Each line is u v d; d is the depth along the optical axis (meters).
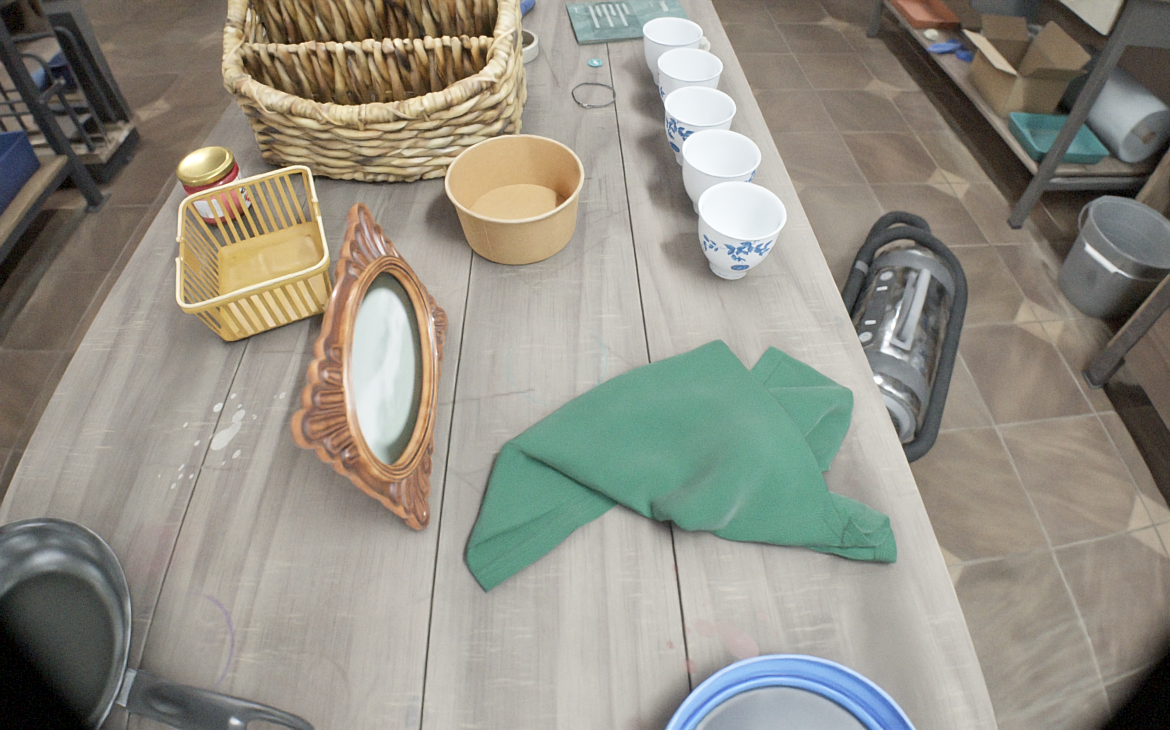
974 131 2.196
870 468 0.505
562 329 0.609
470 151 0.695
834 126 2.203
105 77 1.875
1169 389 1.174
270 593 0.428
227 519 0.467
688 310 0.627
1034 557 1.129
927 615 0.419
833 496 0.476
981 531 1.174
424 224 0.716
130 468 0.492
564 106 0.898
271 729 0.363
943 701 0.377
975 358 1.482
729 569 0.449
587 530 0.470
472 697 0.386
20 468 0.482
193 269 0.578
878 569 0.445
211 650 0.396
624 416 0.521
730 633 0.416
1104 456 1.277
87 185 1.807
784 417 0.515
